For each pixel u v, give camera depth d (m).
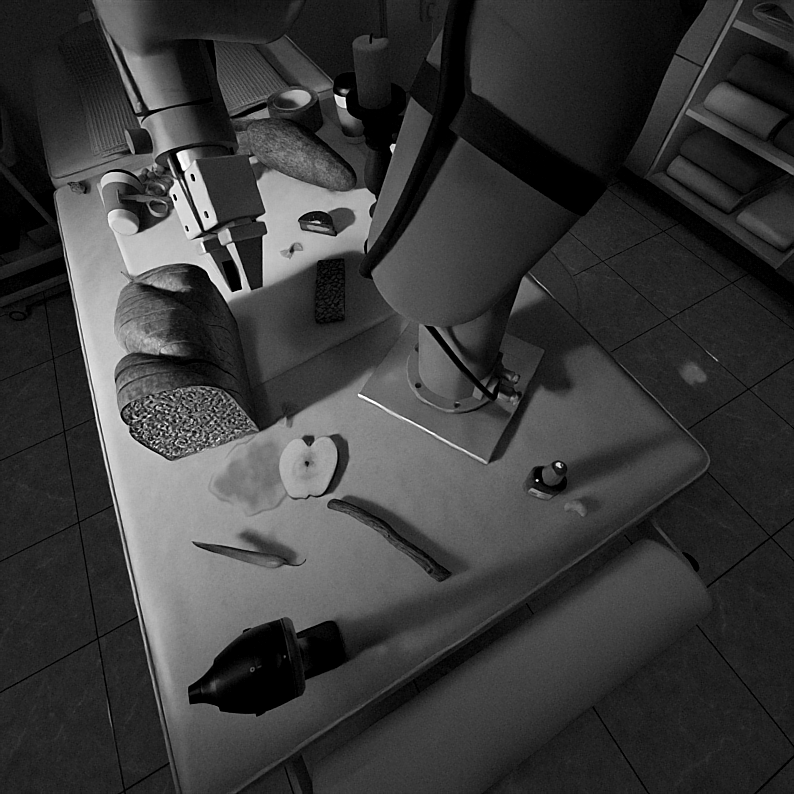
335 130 0.848
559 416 0.514
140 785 0.872
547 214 0.177
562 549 0.438
